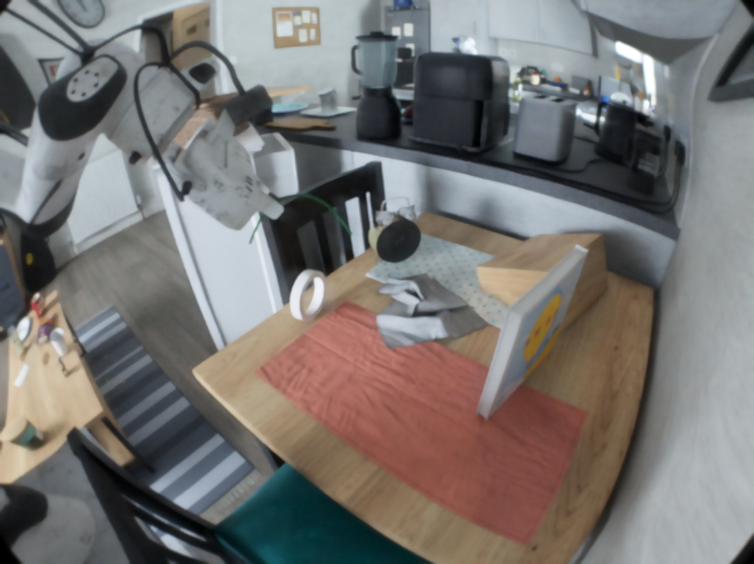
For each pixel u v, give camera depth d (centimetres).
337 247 156.9
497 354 44.4
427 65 99.1
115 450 101.1
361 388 57.6
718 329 27.1
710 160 37.9
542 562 30.8
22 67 134.8
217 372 60.7
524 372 54.0
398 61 370.6
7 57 125.7
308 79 389.0
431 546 36.3
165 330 176.6
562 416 50.4
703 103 39.9
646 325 65.1
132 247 254.3
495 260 76.5
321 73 399.9
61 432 72.3
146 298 199.8
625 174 97.2
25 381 83.5
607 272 81.6
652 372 58.3
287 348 65.3
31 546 22.7
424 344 65.2
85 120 18.4
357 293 78.4
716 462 16.4
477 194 103.4
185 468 113.2
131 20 185.7
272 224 74.6
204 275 121.1
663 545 17.0
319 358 63.2
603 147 110.0
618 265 85.1
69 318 183.2
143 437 122.2
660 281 78.0
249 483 111.1
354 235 146.2
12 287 154.6
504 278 70.6
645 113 152.9
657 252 75.6
